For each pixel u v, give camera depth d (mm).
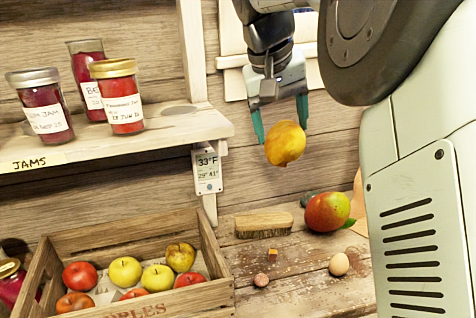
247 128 790
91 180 782
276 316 591
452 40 111
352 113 832
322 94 780
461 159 112
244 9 366
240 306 619
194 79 610
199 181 735
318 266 694
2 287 572
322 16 174
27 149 478
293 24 394
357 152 916
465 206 113
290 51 427
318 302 610
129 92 450
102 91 447
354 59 149
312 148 872
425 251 131
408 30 118
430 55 119
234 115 762
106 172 778
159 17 606
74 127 564
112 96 446
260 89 400
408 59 125
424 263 132
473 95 108
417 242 135
